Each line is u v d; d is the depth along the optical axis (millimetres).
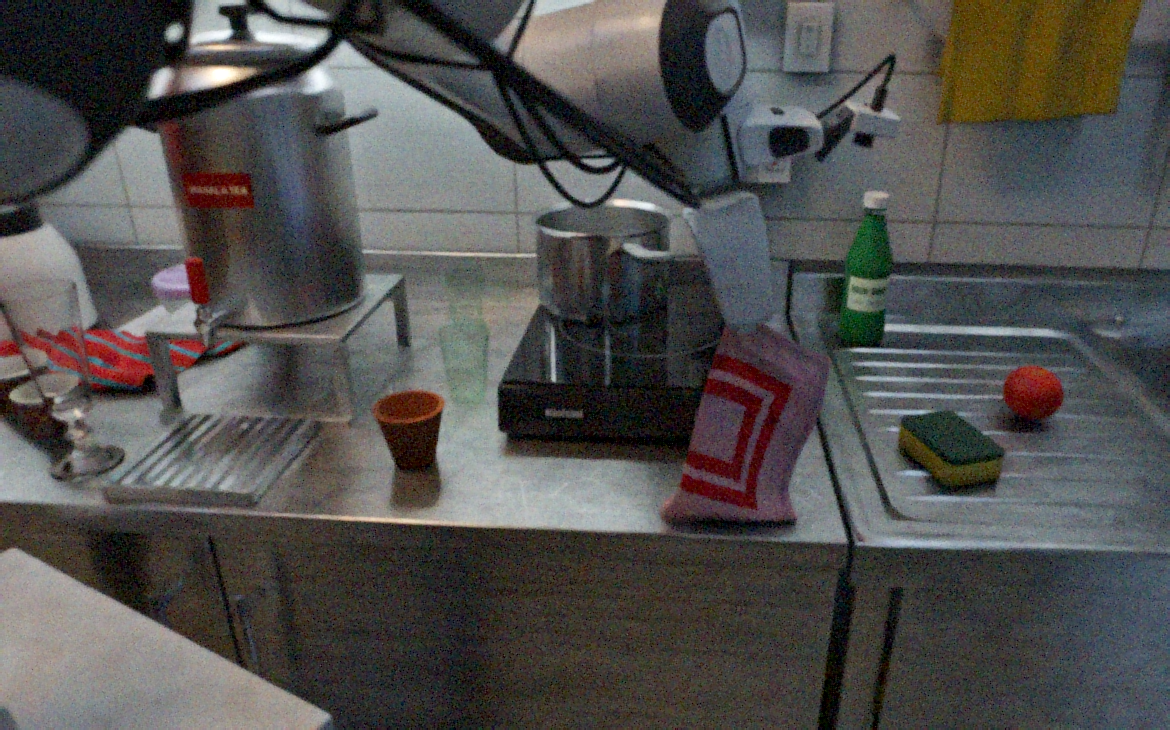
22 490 788
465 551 772
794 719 824
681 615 782
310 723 578
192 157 815
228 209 831
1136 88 1076
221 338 878
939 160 1132
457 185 1198
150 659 633
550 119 541
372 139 1180
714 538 727
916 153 1131
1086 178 1126
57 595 700
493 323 1189
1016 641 754
